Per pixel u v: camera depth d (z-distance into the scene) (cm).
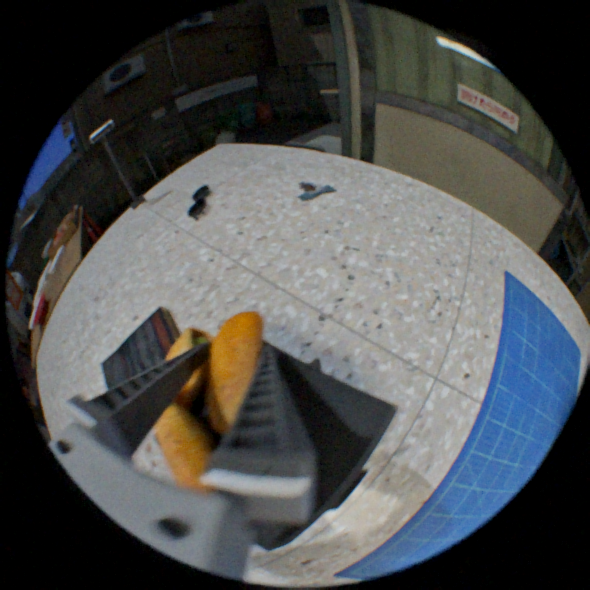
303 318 28.0
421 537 7.9
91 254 47.5
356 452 10.2
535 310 21.9
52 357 27.1
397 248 32.6
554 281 23.5
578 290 48.4
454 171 69.8
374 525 11.9
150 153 238.7
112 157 37.6
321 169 48.6
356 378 23.2
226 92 261.4
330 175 46.5
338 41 42.9
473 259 29.9
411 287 28.6
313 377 14.3
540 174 30.6
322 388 13.6
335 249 33.6
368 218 36.9
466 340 23.1
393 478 15.7
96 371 25.4
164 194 55.4
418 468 15.7
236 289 31.6
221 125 287.7
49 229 126.0
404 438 18.4
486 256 29.9
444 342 23.6
